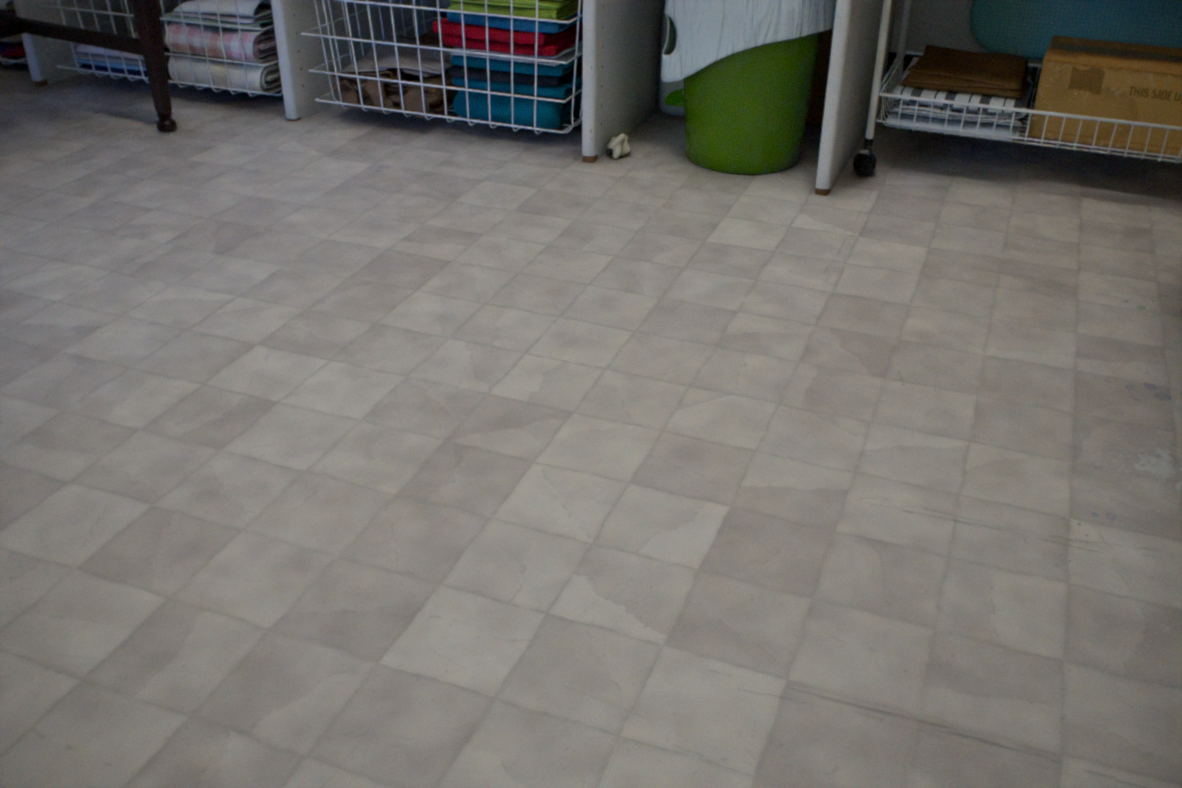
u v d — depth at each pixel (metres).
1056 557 1.007
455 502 1.068
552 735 0.823
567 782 0.786
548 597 0.953
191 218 1.672
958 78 1.841
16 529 1.024
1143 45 1.821
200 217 1.676
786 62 1.757
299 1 2.022
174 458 1.126
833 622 0.931
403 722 0.832
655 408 1.220
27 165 1.865
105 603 0.940
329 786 0.781
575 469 1.118
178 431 1.169
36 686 0.858
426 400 1.229
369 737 0.819
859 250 1.597
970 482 1.106
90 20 2.352
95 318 1.388
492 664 0.884
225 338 1.347
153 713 0.836
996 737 0.825
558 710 0.844
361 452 1.140
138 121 2.076
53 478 1.094
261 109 2.148
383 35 2.233
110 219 1.665
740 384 1.267
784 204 1.748
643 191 1.790
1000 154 1.969
